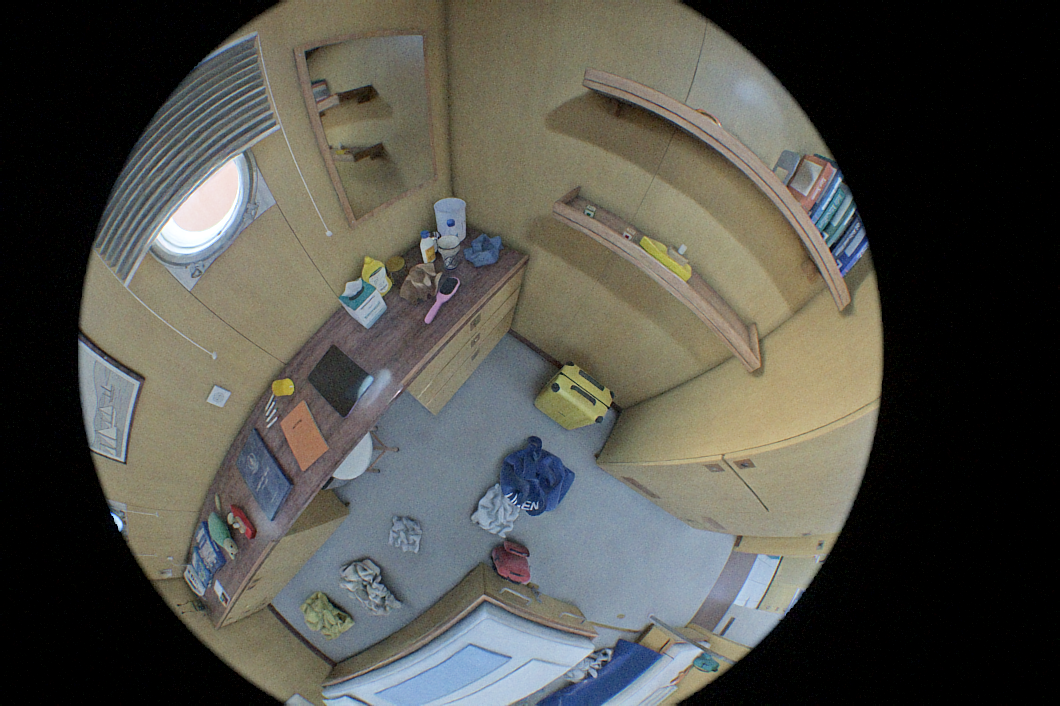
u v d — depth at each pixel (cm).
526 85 36.3
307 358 73.8
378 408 67.4
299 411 63.8
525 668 31.6
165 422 21.6
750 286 34.9
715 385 57.8
